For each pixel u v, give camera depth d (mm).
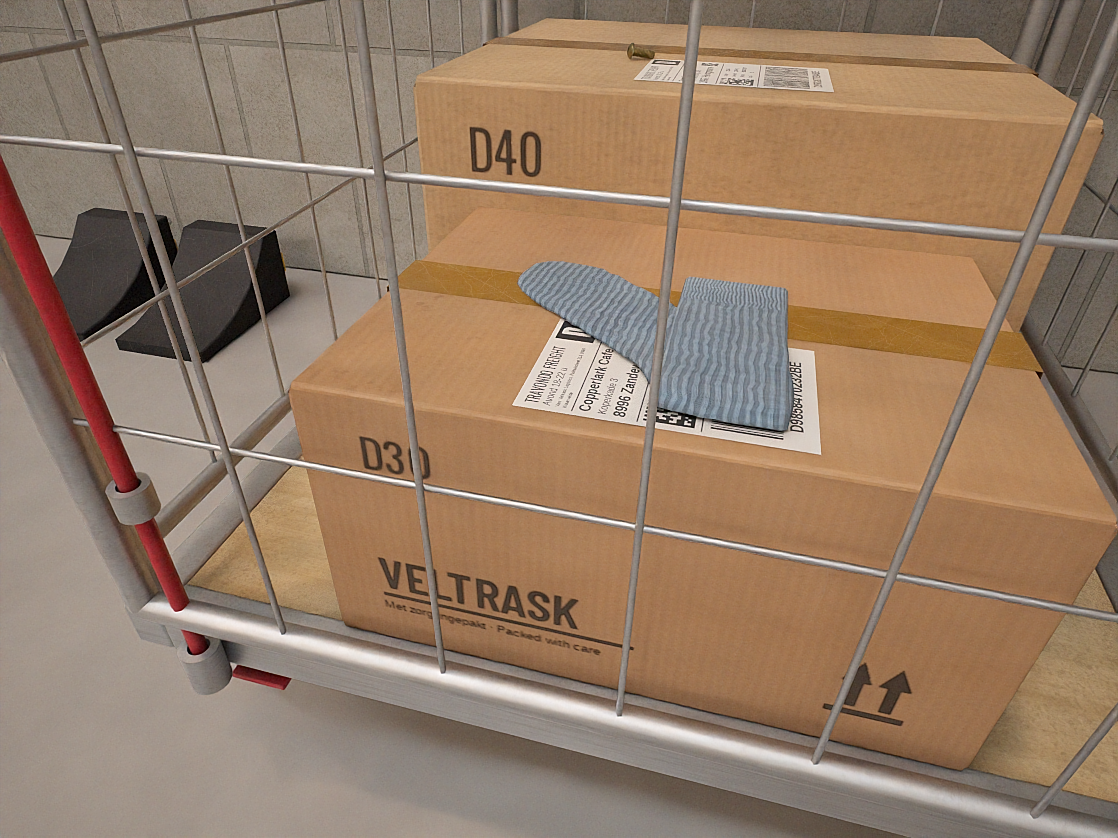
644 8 1014
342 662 435
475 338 426
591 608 420
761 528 355
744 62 643
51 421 377
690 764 440
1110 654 489
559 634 441
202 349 1120
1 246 336
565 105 556
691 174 561
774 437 348
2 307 340
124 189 443
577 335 430
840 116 512
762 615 388
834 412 367
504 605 439
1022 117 486
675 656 425
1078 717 450
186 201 1396
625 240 559
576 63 628
